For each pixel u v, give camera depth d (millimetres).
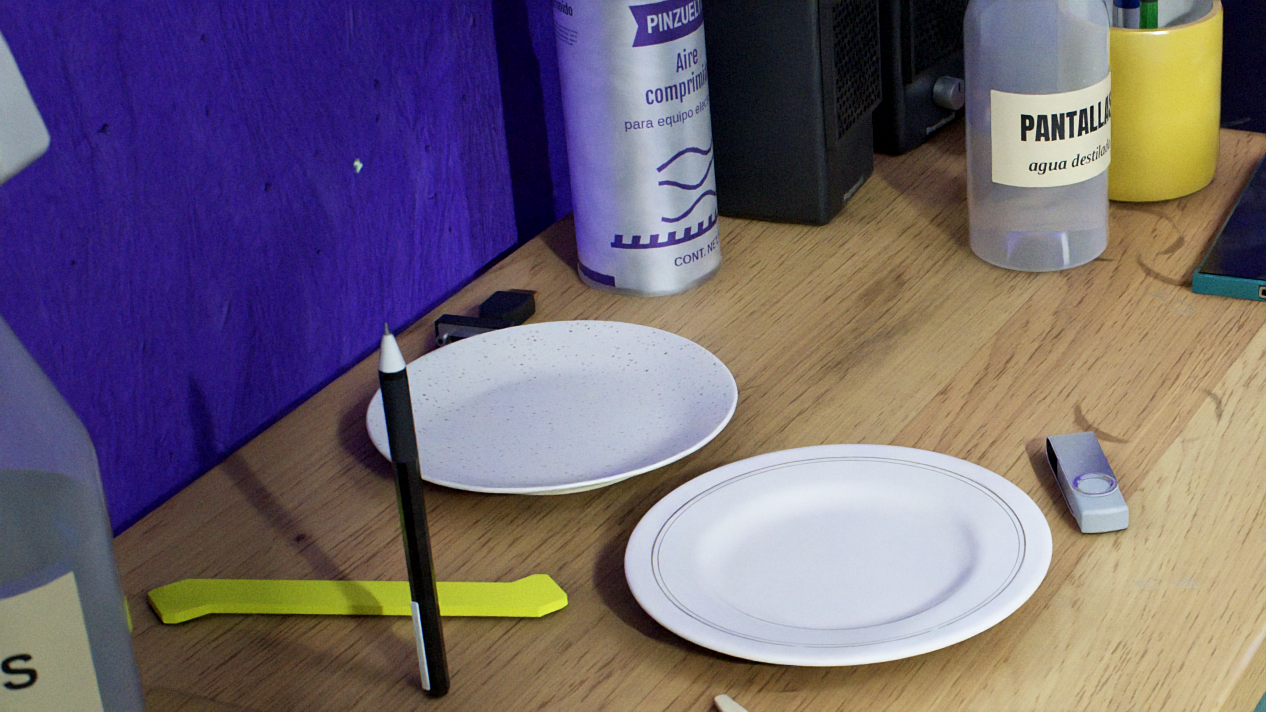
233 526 1065
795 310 1238
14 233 1006
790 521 1055
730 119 1298
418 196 1246
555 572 1038
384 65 1203
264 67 1124
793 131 1292
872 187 1361
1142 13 1308
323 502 1082
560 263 1280
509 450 1105
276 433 1132
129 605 1014
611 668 980
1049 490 1096
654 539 1025
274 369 1169
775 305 1242
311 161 1166
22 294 1015
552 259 1283
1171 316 1236
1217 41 1323
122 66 1044
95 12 1024
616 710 957
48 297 1029
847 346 1207
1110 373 1186
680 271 1249
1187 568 1044
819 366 1189
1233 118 1539
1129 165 1328
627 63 1193
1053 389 1173
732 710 949
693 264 1252
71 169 1028
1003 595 992
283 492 1089
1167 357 1200
